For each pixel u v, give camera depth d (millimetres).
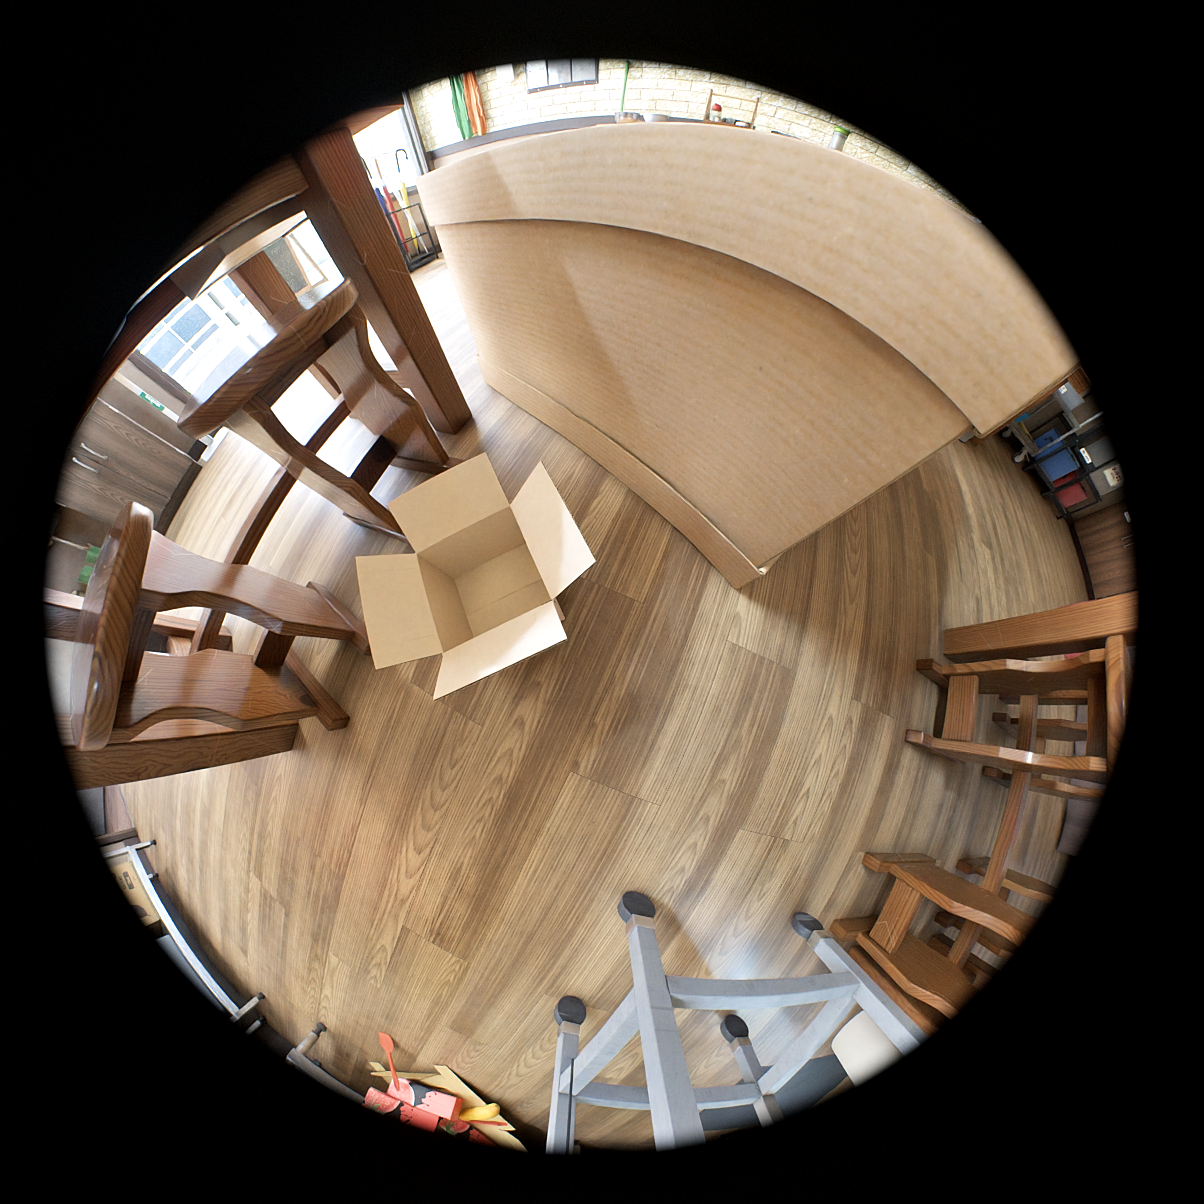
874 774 399
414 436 444
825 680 457
